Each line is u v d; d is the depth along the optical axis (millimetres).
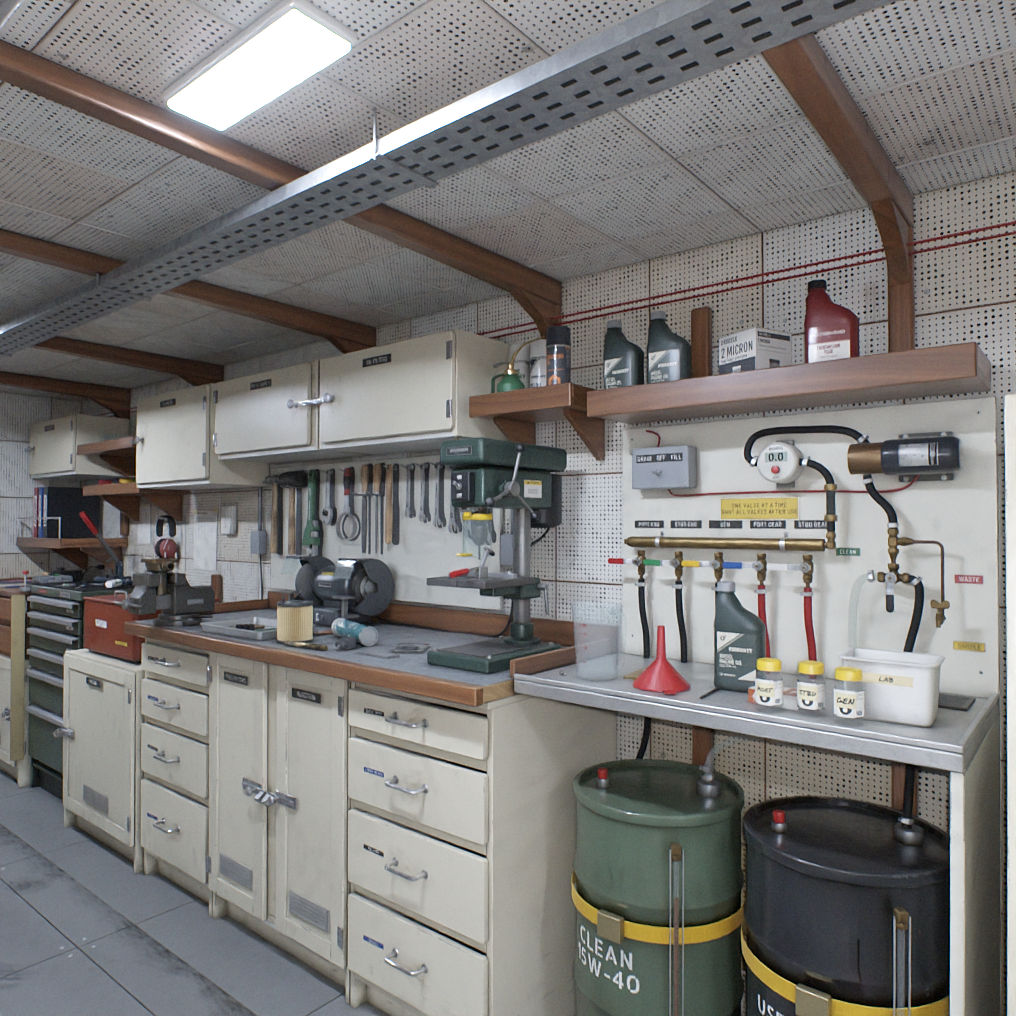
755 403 1664
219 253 1722
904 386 1452
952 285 1546
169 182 1542
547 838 1782
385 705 1824
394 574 2552
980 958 1250
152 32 1066
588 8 1018
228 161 1357
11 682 3451
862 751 1206
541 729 1768
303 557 2629
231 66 1101
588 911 1593
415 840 1752
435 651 1827
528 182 1543
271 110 1271
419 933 1739
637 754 1957
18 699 3468
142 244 1886
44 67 1117
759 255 1807
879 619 1604
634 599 1982
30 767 3522
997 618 1469
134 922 2316
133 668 2700
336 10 1021
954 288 1543
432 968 1710
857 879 1260
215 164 1367
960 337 1535
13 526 4033
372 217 1616
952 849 1131
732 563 1734
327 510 2747
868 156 1300
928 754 1146
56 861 2732
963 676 1503
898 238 1524
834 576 1664
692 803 1616
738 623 1537
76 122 1307
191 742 2408
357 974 1903
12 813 3181
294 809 2048
